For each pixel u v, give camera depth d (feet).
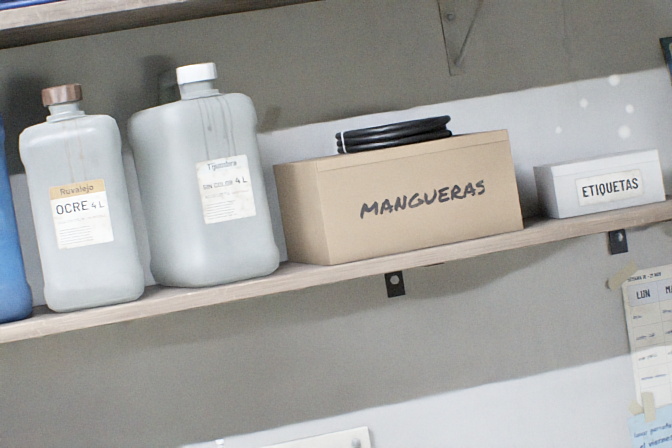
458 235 7.305
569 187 7.651
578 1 8.159
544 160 8.131
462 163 7.307
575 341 8.189
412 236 7.244
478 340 8.067
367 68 7.907
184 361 7.724
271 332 7.820
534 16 8.105
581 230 7.358
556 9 8.132
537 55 8.112
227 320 7.769
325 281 7.082
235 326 7.778
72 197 6.885
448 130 7.513
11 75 7.505
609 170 7.669
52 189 6.874
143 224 7.665
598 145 8.198
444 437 8.036
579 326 8.193
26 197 7.533
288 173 7.491
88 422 7.621
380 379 7.952
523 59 8.095
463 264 8.041
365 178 7.180
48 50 7.543
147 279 7.675
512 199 7.378
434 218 7.272
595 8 8.182
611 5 8.202
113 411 7.648
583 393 8.205
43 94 6.948
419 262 7.181
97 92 7.601
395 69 7.940
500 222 7.362
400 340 7.972
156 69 7.665
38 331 6.794
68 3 6.553
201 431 7.749
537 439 8.152
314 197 7.193
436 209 7.274
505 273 8.094
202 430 7.750
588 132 8.184
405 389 7.983
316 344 7.874
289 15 7.811
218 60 7.734
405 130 7.301
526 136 8.106
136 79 7.644
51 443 7.581
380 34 7.919
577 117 8.169
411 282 7.980
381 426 7.958
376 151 7.191
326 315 7.882
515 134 8.092
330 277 7.087
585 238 8.191
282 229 7.823
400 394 7.978
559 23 8.137
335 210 7.143
